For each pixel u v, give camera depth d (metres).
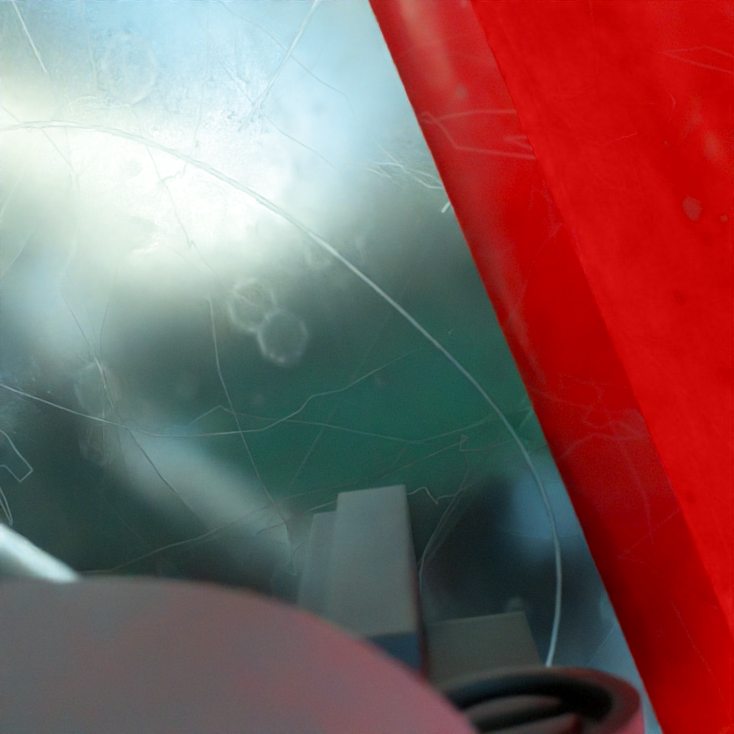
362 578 0.086
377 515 0.102
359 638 0.075
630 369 0.100
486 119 0.103
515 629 0.098
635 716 0.066
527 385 0.103
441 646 0.097
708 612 0.098
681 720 0.098
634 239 0.107
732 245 0.114
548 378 0.101
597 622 0.135
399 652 0.075
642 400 0.100
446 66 0.104
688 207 0.114
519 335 0.103
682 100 0.116
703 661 0.097
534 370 0.102
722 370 0.108
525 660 0.092
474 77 0.104
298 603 0.087
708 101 0.116
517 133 0.103
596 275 0.102
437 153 0.106
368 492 0.110
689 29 0.117
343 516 0.103
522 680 0.074
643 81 0.116
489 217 0.103
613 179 0.108
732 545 0.101
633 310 0.103
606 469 0.100
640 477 0.099
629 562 0.099
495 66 0.103
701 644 0.098
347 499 0.108
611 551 0.100
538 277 0.102
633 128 0.113
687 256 0.111
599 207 0.105
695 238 0.113
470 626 0.101
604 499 0.100
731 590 0.099
